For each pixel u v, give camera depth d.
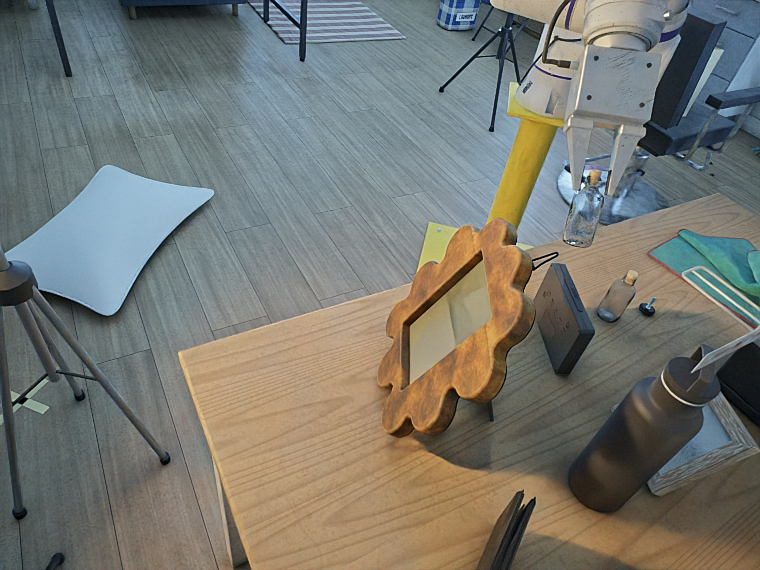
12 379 1.509
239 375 0.738
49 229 1.802
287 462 0.655
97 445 1.401
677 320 0.941
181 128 2.621
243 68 3.222
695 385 0.498
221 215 2.167
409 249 2.166
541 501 0.661
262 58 3.367
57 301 1.734
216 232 2.086
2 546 1.202
